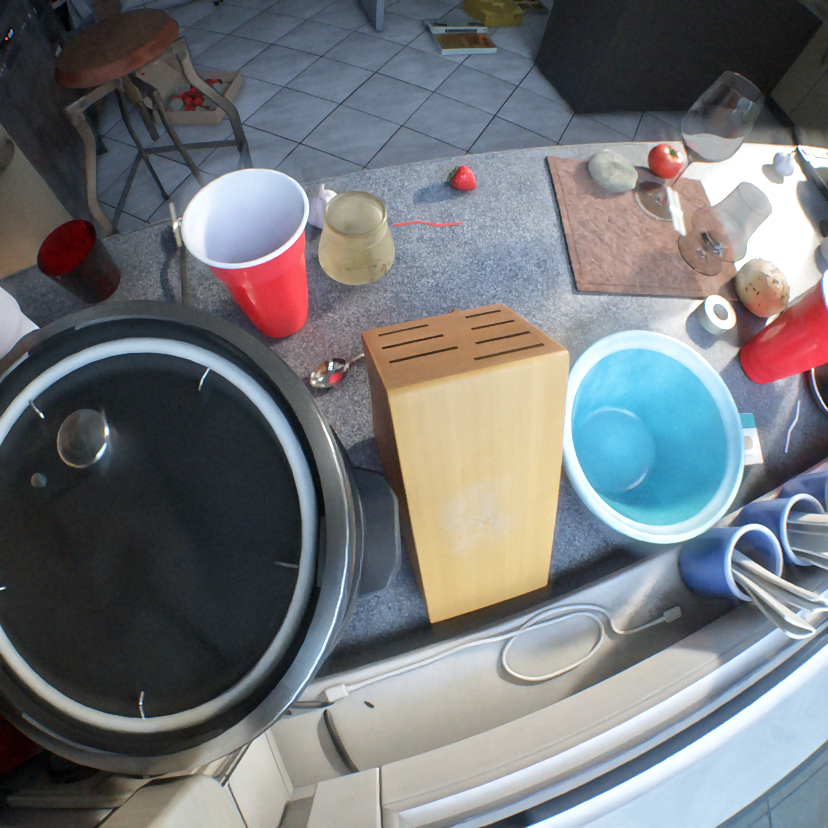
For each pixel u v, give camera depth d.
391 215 0.555
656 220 0.594
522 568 0.368
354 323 0.506
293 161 1.642
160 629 0.181
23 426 0.201
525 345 0.278
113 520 0.194
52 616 0.176
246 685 0.171
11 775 0.221
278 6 2.025
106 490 0.197
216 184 0.347
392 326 0.330
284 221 0.398
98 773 0.216
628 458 0.477
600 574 0.446
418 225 0.554
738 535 0.347
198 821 0.136
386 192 0.566
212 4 2.020
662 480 0.452
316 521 0.196
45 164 1.077
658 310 0.550
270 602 0.191
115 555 0.189
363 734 0.345
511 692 0.365
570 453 0.379
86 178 0.997
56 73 0.731
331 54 1.885
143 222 1.510
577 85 1.761
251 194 0.371
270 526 0.201
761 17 1.379
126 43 0.746
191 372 0.219
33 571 0.181
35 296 0.483
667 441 0.466
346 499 0.191
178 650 0.180
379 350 0.296
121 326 0.212
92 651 0.174
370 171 0.576
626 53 1.544
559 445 0.303
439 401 0.258
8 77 0.832
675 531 0.367
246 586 0.192
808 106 1.877
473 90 1.866
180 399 0.214
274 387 0.221
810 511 0.374
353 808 0.246
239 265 0.322
